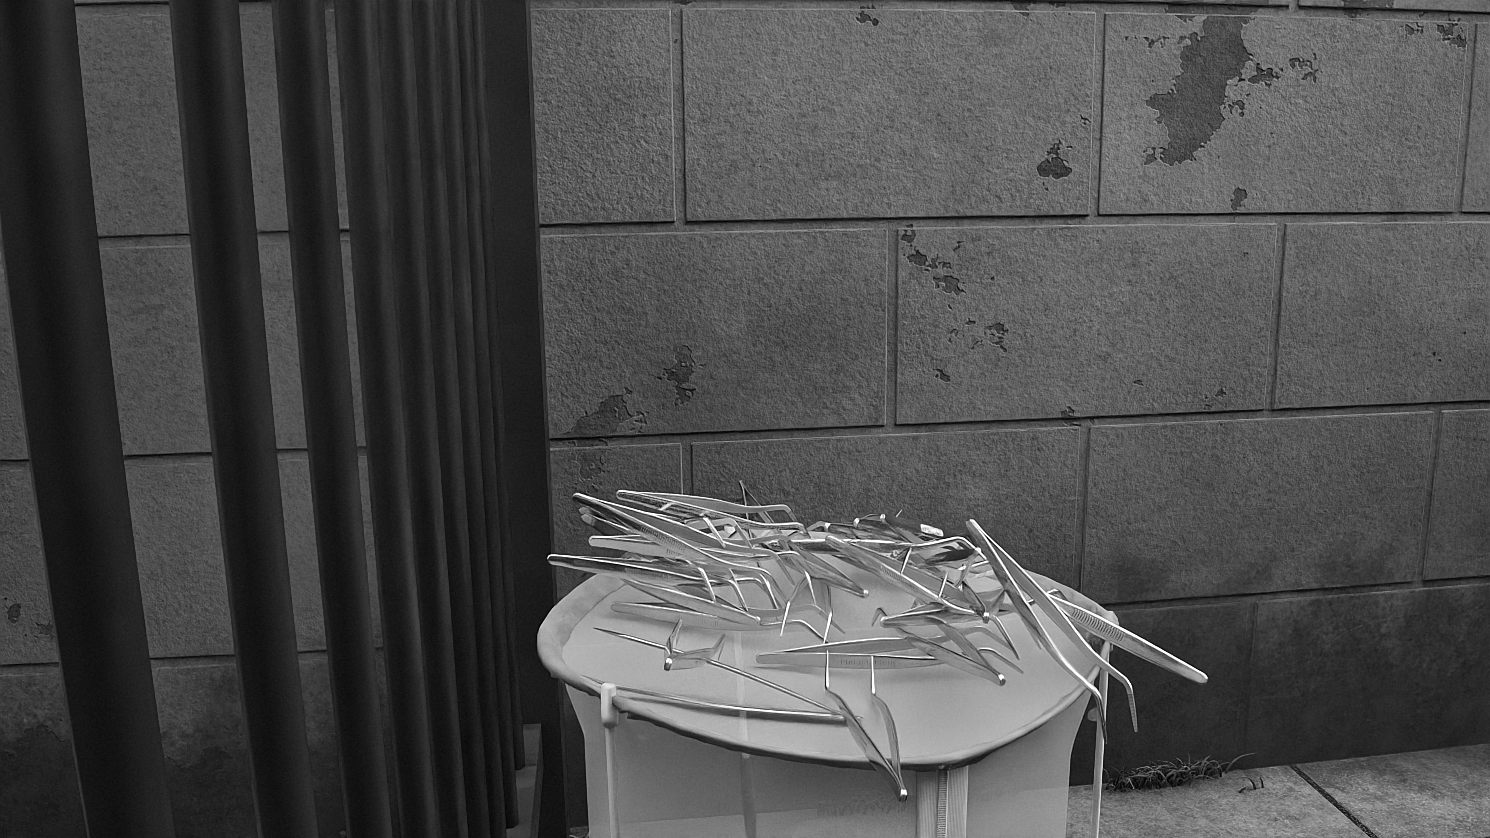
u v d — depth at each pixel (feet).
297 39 1.308
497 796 2.997
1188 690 4.639
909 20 3.987
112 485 0.725
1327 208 4.315
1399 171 4.322
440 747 2.223
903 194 4.104
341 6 1.624
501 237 3.703
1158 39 4.109
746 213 4.049
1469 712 4.841
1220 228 4.275
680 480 4.208
